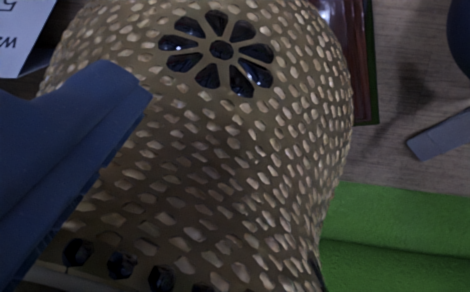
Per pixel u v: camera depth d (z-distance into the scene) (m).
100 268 0.072
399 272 0.768
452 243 0.762
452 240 0.759
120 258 0.073
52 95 0.065
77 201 0.062
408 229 0.760
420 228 0.756
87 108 0.067
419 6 0.292
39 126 0.055
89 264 0.072
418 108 0.328
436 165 0.350
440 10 0.291
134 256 0.075
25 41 0.286
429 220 0.744
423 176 0.357
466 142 0.329
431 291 0.744
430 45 0.304
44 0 0.306
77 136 0.059
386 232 0.771
